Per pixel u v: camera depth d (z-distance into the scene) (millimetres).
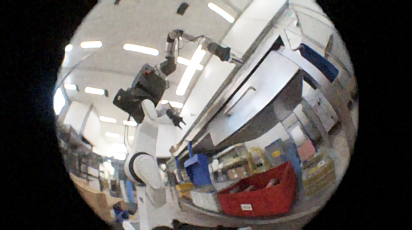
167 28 2554
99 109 3628
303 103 481
